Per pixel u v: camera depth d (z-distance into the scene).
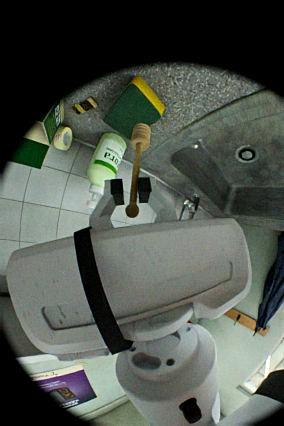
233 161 0.336
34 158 0.092
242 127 0.185
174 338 0.084
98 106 0.090
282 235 0.545
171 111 0.107
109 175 0.193
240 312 0.802
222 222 0.087
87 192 0.234
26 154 0.078
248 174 0.373
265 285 0.680
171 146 0.191
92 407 0.355
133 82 0.054
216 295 0.072
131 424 0.429
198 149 0.304
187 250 0.072
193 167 0.320
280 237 0.567
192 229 0.075
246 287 0.079
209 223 0.082
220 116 0.096
